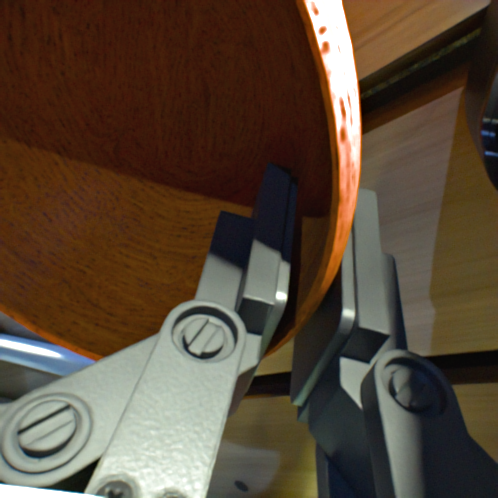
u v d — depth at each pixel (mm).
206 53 116
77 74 132
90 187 143
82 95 135
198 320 69
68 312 134
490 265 126
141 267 140
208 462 56
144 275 139
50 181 142
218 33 112
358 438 75
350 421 75
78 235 143
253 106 117
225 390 62
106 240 143
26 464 56
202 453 56
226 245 89
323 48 59
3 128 135
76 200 143
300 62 94
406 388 71
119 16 120
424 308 142
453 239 126
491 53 88
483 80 90
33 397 62
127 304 136
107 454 54
